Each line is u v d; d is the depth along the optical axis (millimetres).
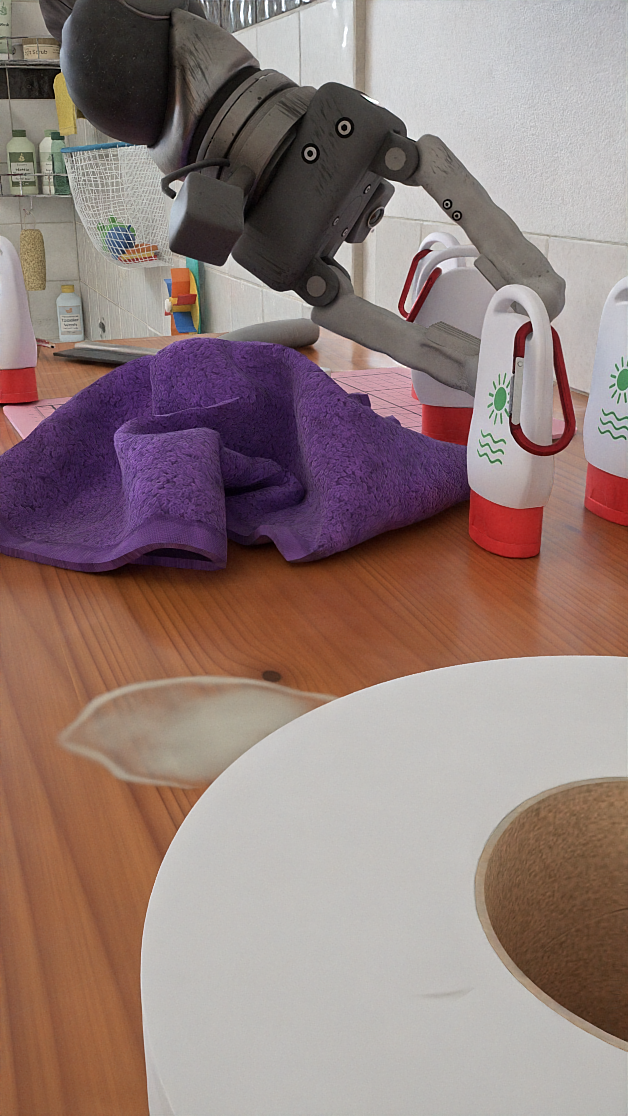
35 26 2597
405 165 438
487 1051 112
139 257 1828
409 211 932
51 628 357
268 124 433
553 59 699
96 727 295
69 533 434
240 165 438
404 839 148
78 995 200
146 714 302
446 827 150
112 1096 178
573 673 195
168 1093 107
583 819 163
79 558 405
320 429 429
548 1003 119
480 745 171
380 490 421
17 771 274
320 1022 116
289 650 341
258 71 454
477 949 127
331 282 463
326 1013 117
